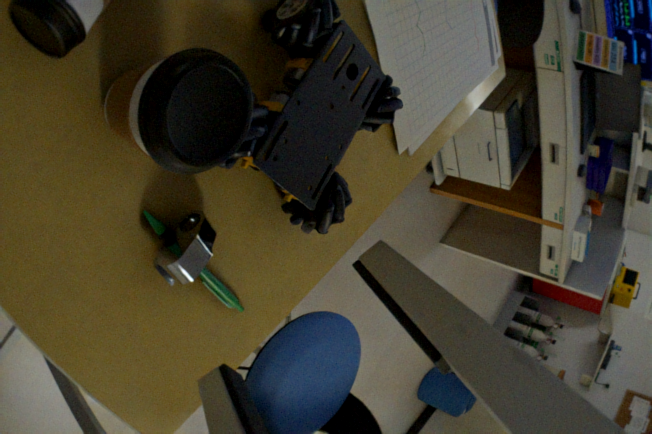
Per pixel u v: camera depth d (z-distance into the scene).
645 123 2.126
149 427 0.355
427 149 0.575
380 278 0.093
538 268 2.296
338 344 1.095
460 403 2.855
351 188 0.482
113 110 0.235
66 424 1.147
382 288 0.092
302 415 1.066
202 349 0.385
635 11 1.382
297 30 0.311
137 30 0.265
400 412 2.995
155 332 0.343
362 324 2.283
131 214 0.304
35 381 1.046
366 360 2.417
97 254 0.290
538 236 2.460
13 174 0.225
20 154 0.226
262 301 0.428
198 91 0.206
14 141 0.220
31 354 1.030
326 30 0.320
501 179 2.060
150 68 0.211
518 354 0.067
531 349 3.758
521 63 2.120
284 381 0.978
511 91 1.923
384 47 0.453
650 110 1.844
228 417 0.087
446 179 2.430
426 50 0.512
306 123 0.340
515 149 2.116
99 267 0.293
